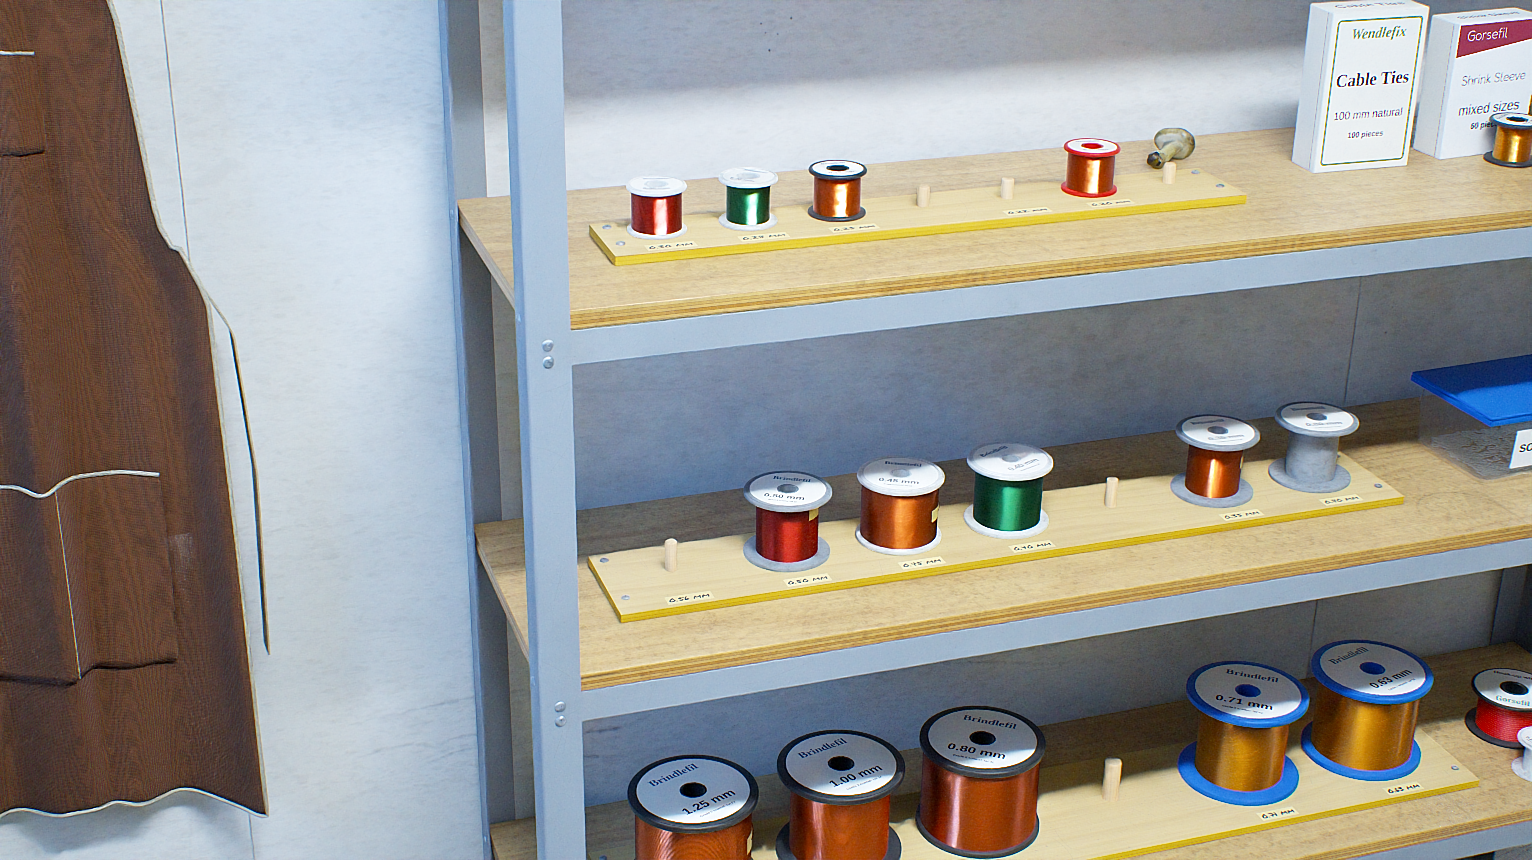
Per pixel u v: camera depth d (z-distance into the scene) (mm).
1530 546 1979
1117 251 1701
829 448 2057
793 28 1870
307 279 1816
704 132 1882
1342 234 1763
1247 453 2109
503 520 1949
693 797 1936
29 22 1611
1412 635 2415
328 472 1894
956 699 2234
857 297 1635
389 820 2063
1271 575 1888
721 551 1876
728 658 1731
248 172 1762
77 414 1751
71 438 1756
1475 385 2072
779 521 1832
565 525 1626
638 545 1905
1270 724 2069
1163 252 1712
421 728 2033
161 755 1920
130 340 1734
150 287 1726
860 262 1669
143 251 1712
